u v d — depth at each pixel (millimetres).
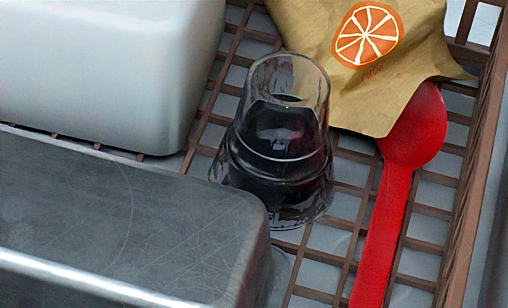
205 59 1153
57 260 917
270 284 1023
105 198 958
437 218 1117
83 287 911
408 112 1172
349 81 1177
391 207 1093
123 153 1136
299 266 1059
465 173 1130
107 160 982
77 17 1030
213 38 1176
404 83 1157
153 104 1077
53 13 1032
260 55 1233
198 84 1140
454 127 1197
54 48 1055
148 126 1096
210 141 1155
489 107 1079
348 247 1093
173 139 1111
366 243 1062
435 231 1113
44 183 961
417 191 1141
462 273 961
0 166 968
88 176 970
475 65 1243
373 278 1046
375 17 1172
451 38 1238
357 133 1179
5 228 930
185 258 929
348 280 1070
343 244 1094
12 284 926
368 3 1173
